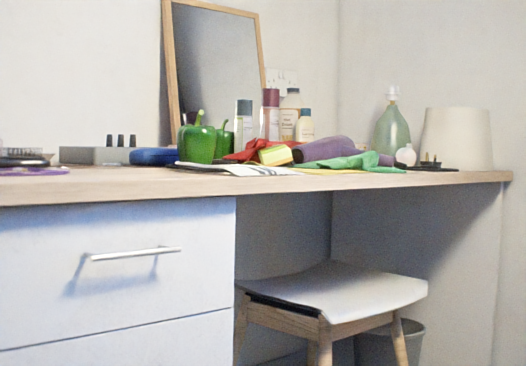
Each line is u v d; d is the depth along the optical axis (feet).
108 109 5.313
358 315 4.568
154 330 3.162
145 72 5.556
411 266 6.685
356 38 7.253
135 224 3.051
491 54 6.103
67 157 4.644
